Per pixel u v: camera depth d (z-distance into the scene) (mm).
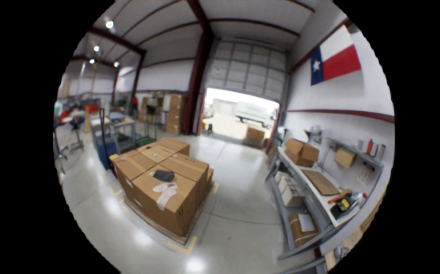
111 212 394
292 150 1214
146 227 561
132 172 588
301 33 1510
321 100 1351
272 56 2873
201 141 3833
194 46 3555
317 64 1124
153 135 3204
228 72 3424
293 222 743
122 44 1908
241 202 1407
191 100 3797
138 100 4880
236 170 2381
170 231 606
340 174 645
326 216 287
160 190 562
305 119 1977
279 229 850
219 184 1775
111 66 3740
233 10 1585
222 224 959
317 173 876
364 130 317
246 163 2839
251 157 3329
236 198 1486
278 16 1306
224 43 3125
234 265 382
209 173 1403
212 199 1379
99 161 915
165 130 4024
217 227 902
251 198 1520
